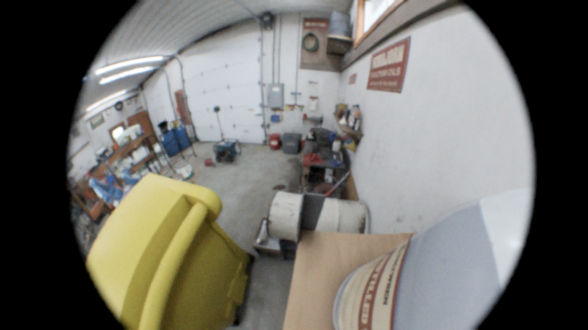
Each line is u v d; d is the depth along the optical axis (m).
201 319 0.251
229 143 2.679
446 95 0.197
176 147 2.990
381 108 0.697
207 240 0.507
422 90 0.310
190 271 0.334
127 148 1.234
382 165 0.680
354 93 1.318
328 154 1.575
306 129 3.231
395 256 0.074
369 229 0.704
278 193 0.864
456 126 0.184
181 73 2.197
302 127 3.212
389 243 0.198
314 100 2.679
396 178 0.525
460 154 0.179
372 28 0.554
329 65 2.124
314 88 2.539
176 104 2.967
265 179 2.380
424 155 0.343
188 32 1.102
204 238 0.485
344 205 0.786
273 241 1.128
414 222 0.348
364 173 0.948
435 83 0.230
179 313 0.158
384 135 0.671
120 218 0.160
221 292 0.520
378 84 0.699
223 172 2.467
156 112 3.125
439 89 0.220
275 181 2.352
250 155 3.095
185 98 2.771
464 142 0.161
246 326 0.569
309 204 0.181
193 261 0.372
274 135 3.171
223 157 2.971
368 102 0.914
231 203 1.838
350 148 1.233
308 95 2.668
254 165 2.741
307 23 1.552
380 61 0.608
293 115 3.037
